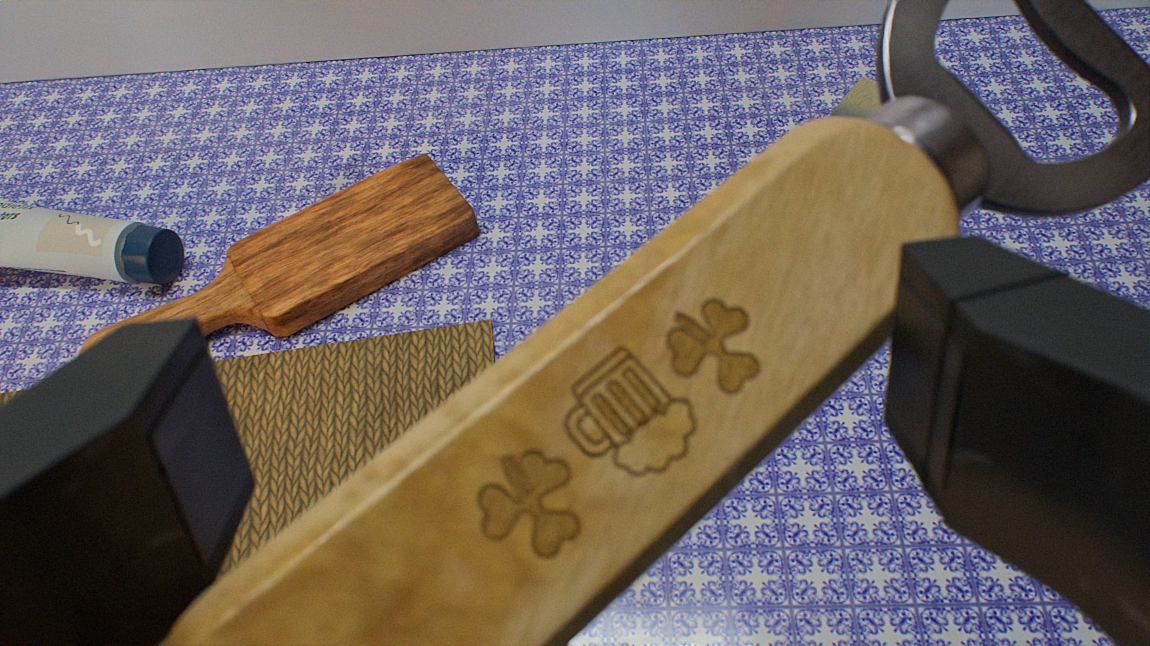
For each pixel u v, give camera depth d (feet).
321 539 0.292
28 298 1.863
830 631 1.311
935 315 0.300
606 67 2.138
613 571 0.303
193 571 0.304
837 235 0.350
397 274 1.783
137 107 2.217
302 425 1.597
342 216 1.815
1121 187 0.418
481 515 0.301
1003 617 1.299
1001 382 0.268
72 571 0.264
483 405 0.312
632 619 1.348
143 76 2.293
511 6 2.115
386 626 0.287
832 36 2.128
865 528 1.399
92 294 1.853
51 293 1.865
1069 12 0.442
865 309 0.343
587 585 0.300
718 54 2.128
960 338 0.281
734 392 0.327
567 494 0.307
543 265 1.784
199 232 1.932
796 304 0.339
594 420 0.316
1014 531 0.284
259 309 1.683
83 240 1.773
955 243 0.319
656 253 0.342
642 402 0.320
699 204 0.357
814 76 2.048
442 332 1.692
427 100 2.127
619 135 1.991
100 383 0.290
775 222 0.347
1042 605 1.304
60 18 2.163
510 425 0.310
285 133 2.103
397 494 0.299
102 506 0.269
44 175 2.095
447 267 1.805
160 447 0.287
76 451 0.258
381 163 2.009
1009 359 0.262
